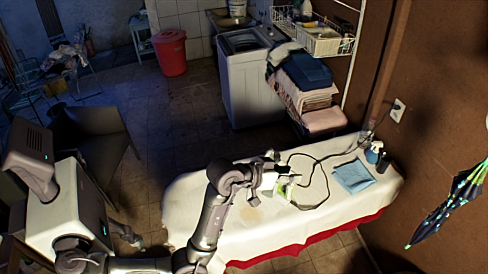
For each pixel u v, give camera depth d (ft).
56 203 1.963
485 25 2.067
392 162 4.315
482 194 2.559
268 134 9.218
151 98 11.177
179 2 11.463
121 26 15.448
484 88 2.328
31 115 10.792
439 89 3.070
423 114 3.491
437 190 3.418
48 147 1.796
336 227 4.383
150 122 9.904
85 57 9.054
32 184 1.809
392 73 3.976
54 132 6.242
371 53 4.375
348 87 5.418
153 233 6.424
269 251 4.032
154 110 10.488
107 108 6.779
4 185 4.634
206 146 8.843
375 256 5.447
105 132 7.089
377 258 5.367
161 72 12.971
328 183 4.039
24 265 5.250
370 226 5.539
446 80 2.906
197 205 3.803
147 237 6.328
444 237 3.305
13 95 12.693
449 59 2.762
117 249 6.008
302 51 7.175
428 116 3.395
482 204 2.563
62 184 2.130
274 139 9.022
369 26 4.200
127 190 7.473
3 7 11.024
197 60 13.793
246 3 10.498
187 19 12.199
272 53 6.859
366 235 5.760
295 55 6.067
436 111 3.216
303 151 4.572
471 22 2.246
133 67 13.675
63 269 1.616
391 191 3.993
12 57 10.305
